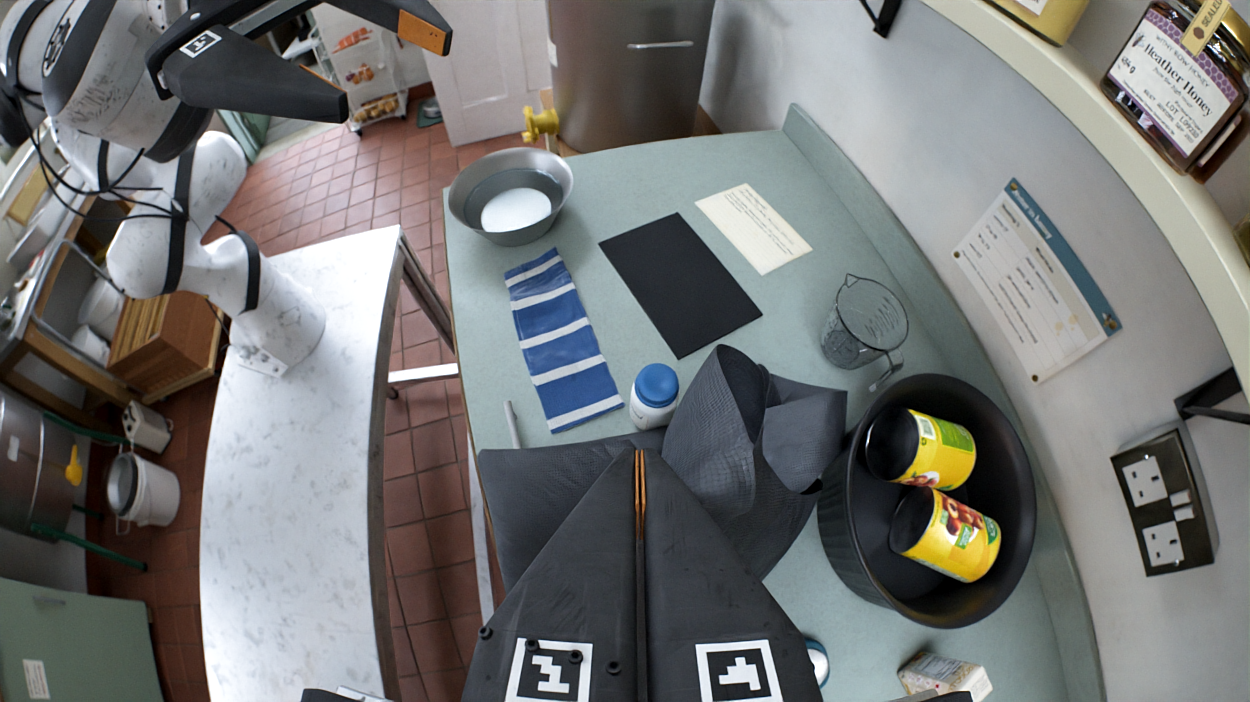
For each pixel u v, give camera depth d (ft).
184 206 1.010
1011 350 1.345
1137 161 0.339
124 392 3.321
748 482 0.561
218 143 1.093
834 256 1.864
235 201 5.855
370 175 6.081
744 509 0.614
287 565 1.499
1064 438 1.145
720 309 1.669
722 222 1.893
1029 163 1.031
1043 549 1.212
